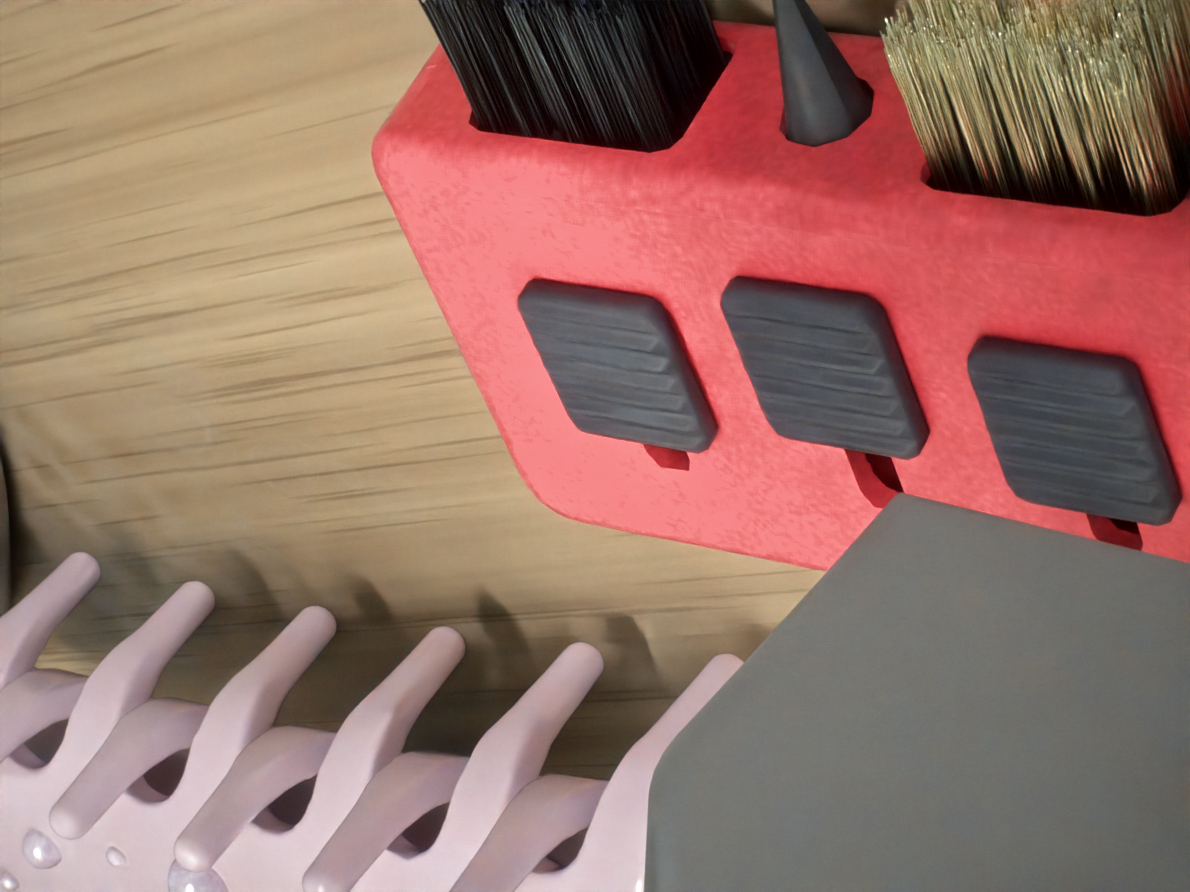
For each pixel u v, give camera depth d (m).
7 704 0.307
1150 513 0.214
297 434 0.298
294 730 0.294
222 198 0.276
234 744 0.296
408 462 0.292
